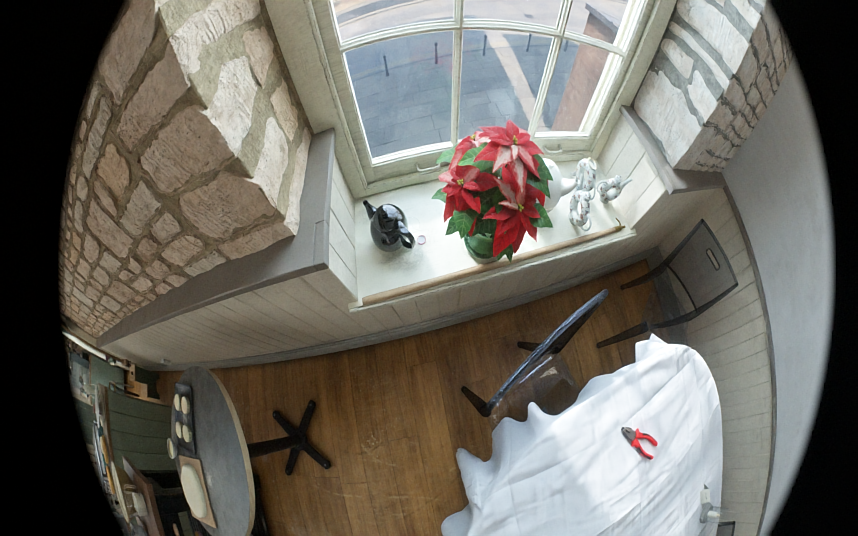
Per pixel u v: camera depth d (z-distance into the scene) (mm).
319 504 973
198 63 143
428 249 849
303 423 1109
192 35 109
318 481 1027
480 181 537
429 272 820
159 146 158
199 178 261
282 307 671
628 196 872
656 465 448
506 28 514
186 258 377
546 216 546
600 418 530
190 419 423
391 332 1213
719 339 811
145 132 119
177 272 403
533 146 480
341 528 930
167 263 347
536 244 861
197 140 210
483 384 1265
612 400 544
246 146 308
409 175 912
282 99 433
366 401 1219
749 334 540
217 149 249
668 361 568
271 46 347
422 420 1194
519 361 1306
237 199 349
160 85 98
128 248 213
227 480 383
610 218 915
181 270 403
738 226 622
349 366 1286
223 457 410
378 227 738
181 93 138
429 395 1243
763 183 373
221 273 461
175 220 283
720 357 788
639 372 565
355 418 1182
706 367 537
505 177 528
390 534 945
